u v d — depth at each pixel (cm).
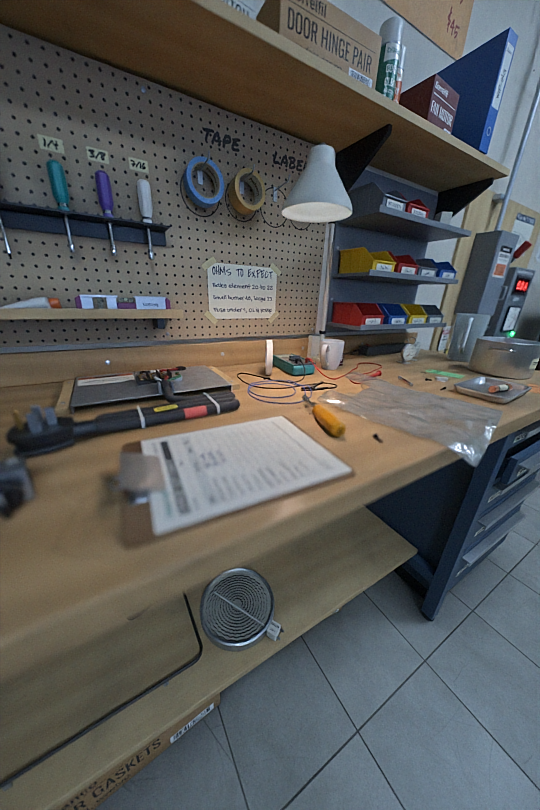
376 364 110.3
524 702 84.9
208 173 76.4
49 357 72.9
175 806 65.6
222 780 69.3
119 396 61.8
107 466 40.7
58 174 59.6
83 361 77.0
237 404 61.0
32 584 24.2
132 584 24.6
